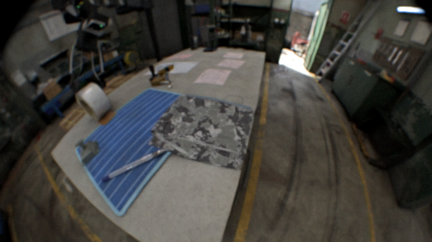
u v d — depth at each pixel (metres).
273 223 0.770
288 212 0.809
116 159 0.200
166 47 3.137
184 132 0.220
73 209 0.708
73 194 0.793
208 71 0.443
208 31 0.901
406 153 0.659
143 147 0.217
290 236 0.707
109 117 0.280
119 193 0.163
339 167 1.017
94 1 0.150
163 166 0.199
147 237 0.133
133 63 2.570
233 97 0.322
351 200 0.807
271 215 0.805
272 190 0.916
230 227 0.765
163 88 0.367
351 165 1.025
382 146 1.082
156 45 0.666
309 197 0.865
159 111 0.283
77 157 0.205
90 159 0.197
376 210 0.703
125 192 0.165
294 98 1.740
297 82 2.165
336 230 0.682
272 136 1.244
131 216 0.148
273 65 2.755
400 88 0.710
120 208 0.149
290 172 1.004
